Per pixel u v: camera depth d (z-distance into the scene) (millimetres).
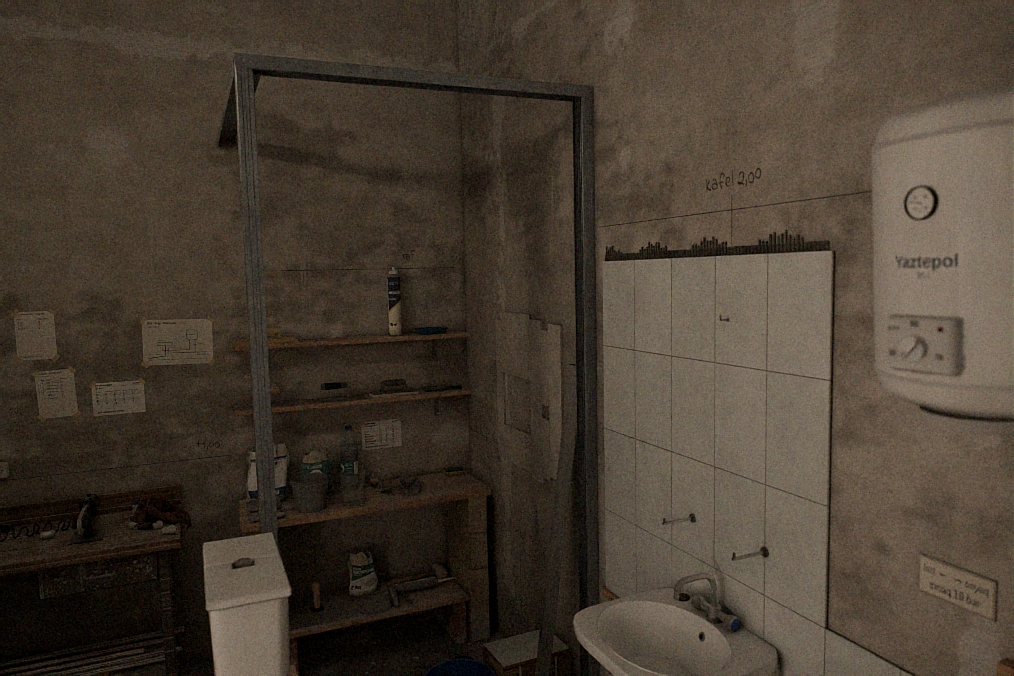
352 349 3696
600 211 2599
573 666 3000
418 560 3926
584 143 2594
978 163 988
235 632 1556
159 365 3344
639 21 2316
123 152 3221
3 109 3033
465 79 2397
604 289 2584
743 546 1995
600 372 2664
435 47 3750
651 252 2323
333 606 3539
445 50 3772
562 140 2826
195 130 3330
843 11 1612
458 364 3933
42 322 3145
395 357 3789
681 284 2179
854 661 1673
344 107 3589
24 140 3071
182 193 3328
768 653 1874
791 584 1840
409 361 3821
